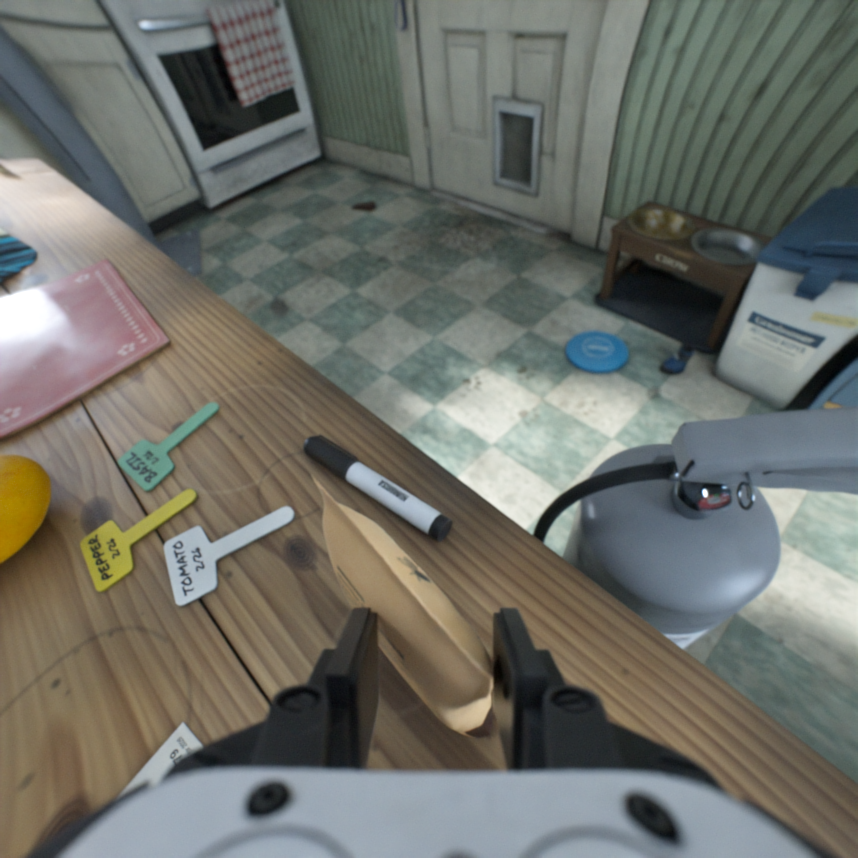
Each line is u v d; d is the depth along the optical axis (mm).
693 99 1287
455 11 1631
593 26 1368
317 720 87
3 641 305
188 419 415
